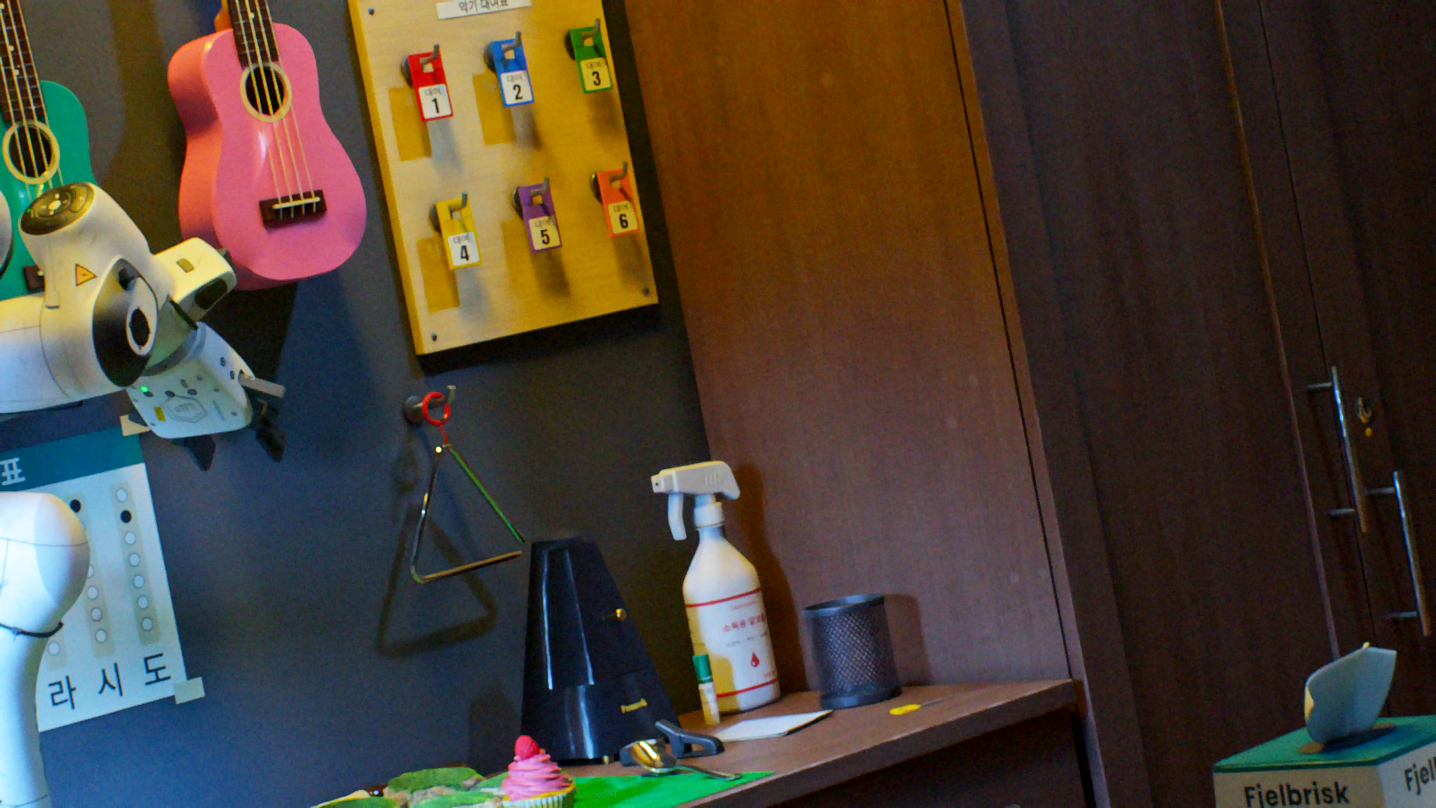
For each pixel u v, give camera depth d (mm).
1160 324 4099
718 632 4162
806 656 4249
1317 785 2253
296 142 3897
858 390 4128
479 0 4151
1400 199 4363
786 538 4241
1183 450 4105
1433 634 4335
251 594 3924
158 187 3896
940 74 3973
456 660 4079
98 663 3802
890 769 3812
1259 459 4179
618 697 4012
